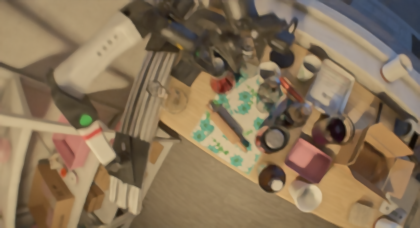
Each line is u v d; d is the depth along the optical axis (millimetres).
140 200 531
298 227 1326
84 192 542
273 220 1343
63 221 460
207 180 1414
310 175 569
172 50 618
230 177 1422
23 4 199
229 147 591
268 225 1334
